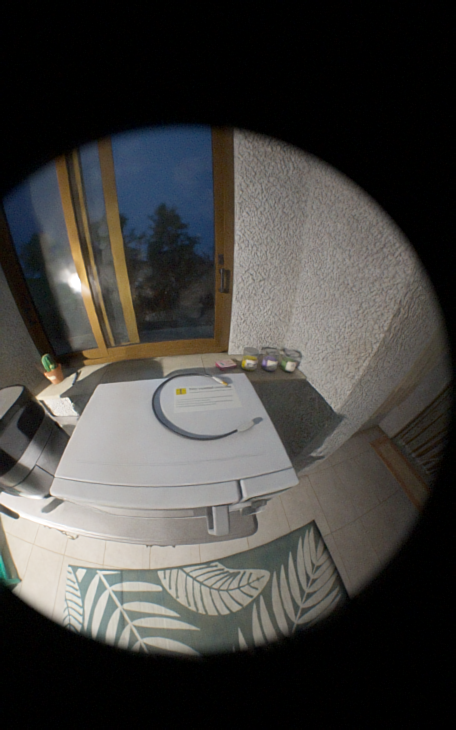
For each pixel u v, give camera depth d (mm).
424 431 711
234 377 419
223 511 197
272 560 597
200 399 358
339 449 1118
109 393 392
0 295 387
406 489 603
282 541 676
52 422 412
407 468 726
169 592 508
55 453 386
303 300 527
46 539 653
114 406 353
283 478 203
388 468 809
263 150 189
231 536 311
